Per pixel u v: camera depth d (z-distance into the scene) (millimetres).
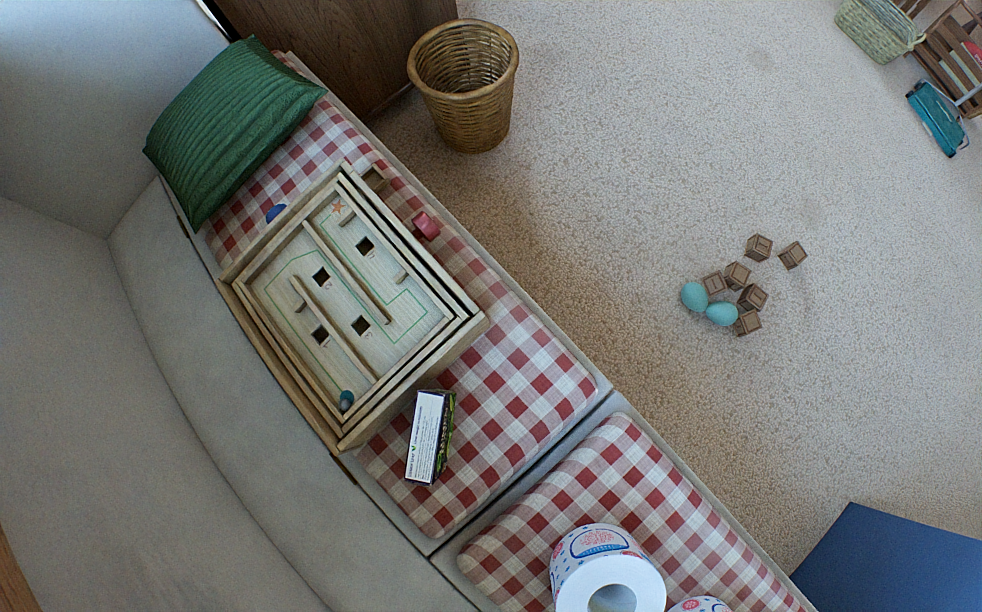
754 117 1047
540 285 972
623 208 1000
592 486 427
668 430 930
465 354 445
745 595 408
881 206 1019
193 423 473
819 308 972
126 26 304
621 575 330
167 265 503
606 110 1039
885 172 1038
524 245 985
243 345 489
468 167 1012
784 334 962
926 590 495
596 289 972
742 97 1056
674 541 419
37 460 210
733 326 960
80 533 214
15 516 157
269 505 461
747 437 927
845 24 1087
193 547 335
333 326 398
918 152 1057
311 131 482
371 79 843
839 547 807
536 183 1007
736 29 1098
